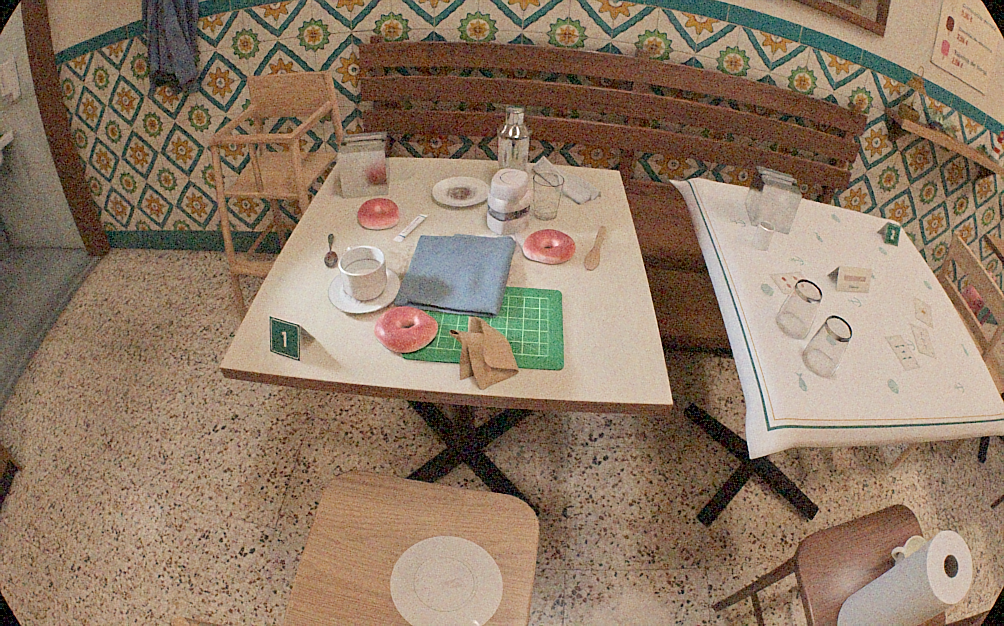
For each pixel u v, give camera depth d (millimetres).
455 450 1439
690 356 1796
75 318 1790
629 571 1223
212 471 1363
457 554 815
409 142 1756
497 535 858
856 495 1340
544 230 973
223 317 1848
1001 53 1024
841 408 704
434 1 1397
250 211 1993
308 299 854
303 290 870
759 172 1058
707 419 1552
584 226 1039
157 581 1061
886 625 540
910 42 1185
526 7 1395
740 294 905
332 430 1519
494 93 1553
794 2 1230
